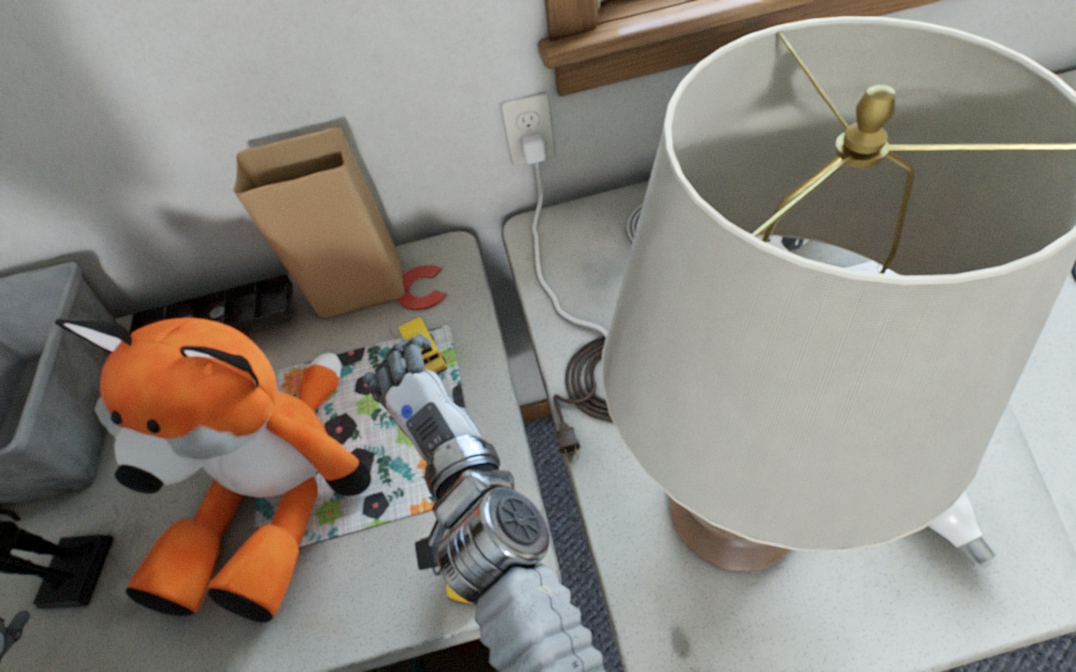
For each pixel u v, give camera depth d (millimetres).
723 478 373
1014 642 610
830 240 528
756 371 305
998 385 304
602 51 829
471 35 817
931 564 658
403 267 1006
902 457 322
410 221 1037
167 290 1031
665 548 701
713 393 335
